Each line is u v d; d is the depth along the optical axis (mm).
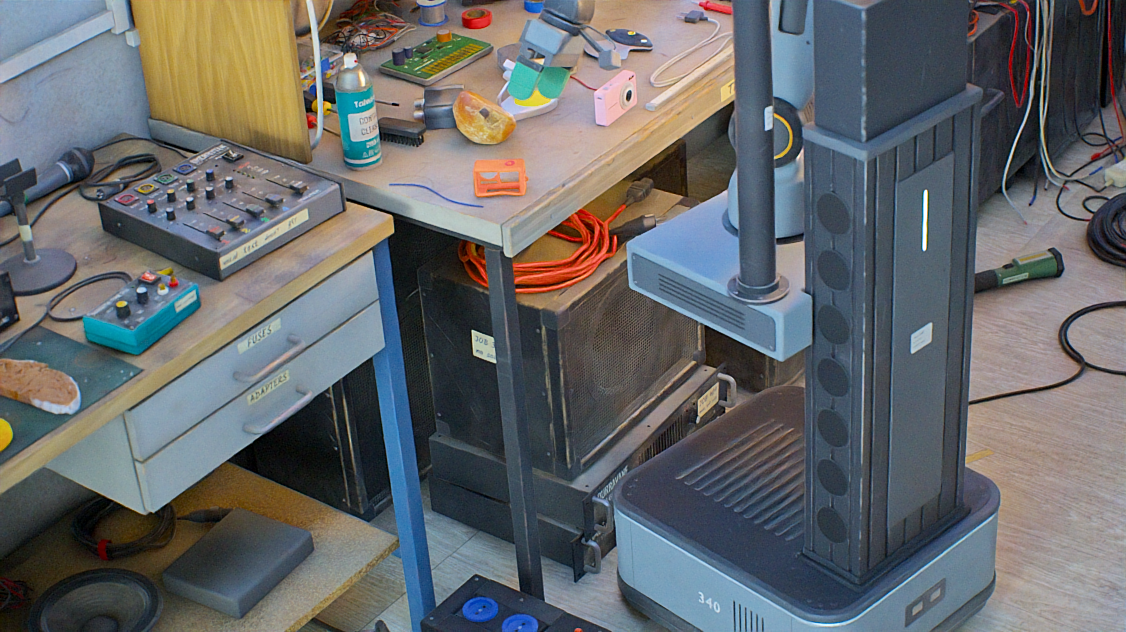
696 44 3338
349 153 3006
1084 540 3378
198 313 2681
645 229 3282
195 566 3103
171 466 2642
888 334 2742
